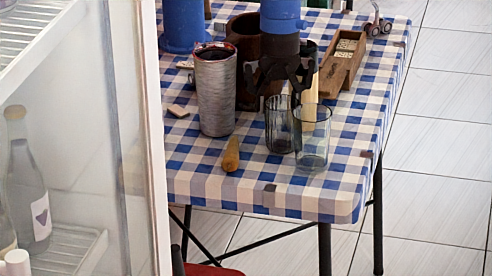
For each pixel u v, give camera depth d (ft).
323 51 8.165
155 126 5.026
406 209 10.511
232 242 10.135
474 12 14.371
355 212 6.501
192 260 9.915
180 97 7.612
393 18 8.632
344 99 7.512
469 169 11.090
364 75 7.810
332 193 6.514
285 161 6.841
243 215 10.509
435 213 10.438
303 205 6.529
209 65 6.848
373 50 8.153
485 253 9.886
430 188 10.811
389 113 7.579
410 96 12.451
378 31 8.332
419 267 9.723
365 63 7.972
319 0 12.926
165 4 8.125
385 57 8.046
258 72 7.239
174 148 7.020
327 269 6.944
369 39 8.317
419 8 14.538
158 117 5.055
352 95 7.558
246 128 7.211
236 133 7.159
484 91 12.497
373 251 9.563
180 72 7.942
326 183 6.610
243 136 7.123
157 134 5.066
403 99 12.395
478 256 9.837
